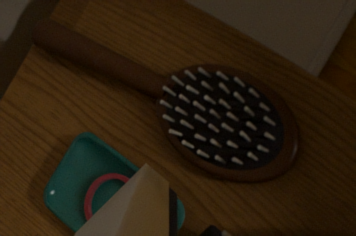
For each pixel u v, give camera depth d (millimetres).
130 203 67
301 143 368
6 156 495
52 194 452
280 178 374
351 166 349
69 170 448
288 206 369
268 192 377
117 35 449
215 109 381
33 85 487
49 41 456
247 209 384
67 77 470
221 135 378
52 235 464
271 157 363
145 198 70
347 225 347
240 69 394
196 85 391
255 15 843
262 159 366
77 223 438
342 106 354
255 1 822
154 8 434
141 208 68
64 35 449
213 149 381
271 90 369
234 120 374
